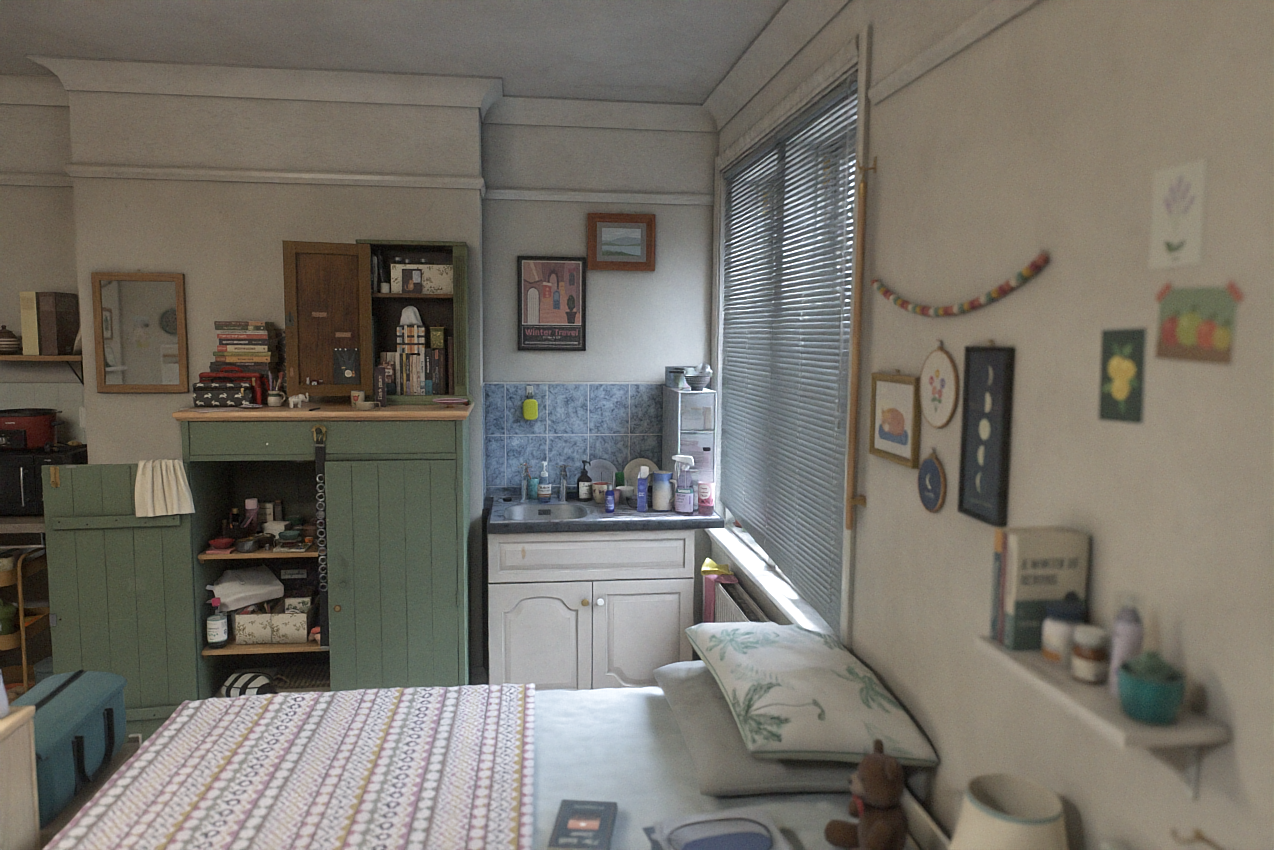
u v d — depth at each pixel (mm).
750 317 3819
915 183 2185
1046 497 1648
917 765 2084
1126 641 1310
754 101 3664
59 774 2191
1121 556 1444
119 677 2570
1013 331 1756
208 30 3225
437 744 2369
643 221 4292
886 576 2367
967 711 1942
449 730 2448
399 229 3886
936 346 2079
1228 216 1224
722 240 4289
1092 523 1516
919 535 2171
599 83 3866
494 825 1981
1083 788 1543
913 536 2204
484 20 3094
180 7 2996
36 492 3675
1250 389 1188
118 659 3379
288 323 3567
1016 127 1742
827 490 2891
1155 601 1367
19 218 3945
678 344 4394
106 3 2965
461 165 3895
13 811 1962
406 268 3769
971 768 1926
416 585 3536
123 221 3735
